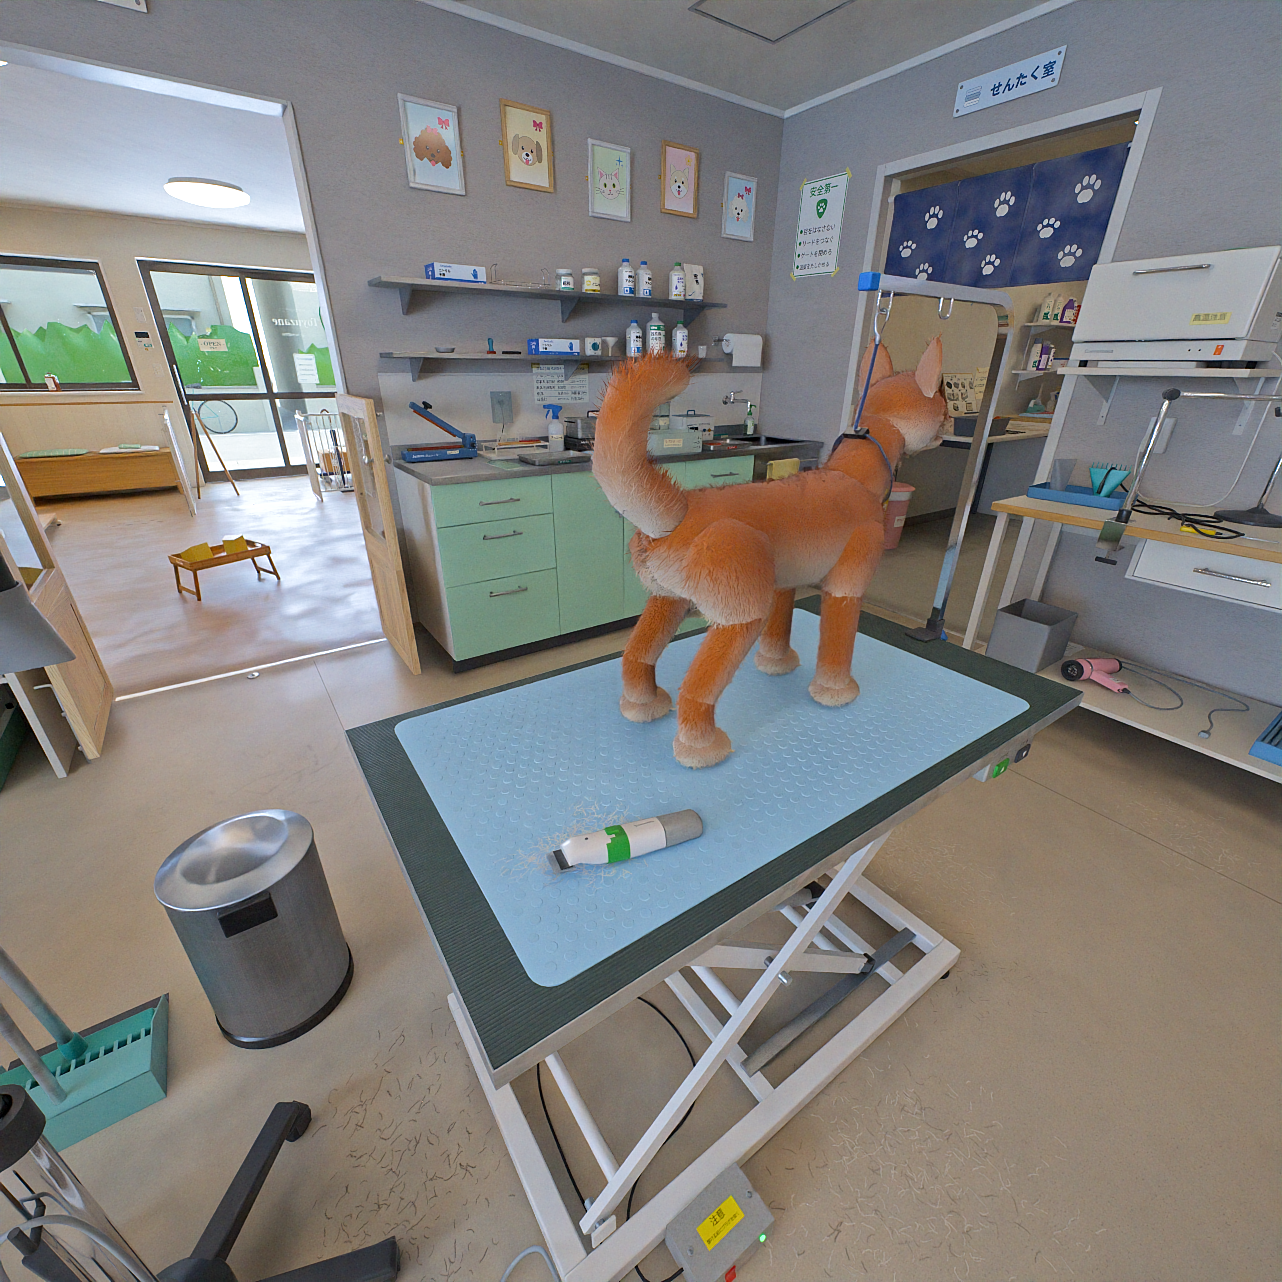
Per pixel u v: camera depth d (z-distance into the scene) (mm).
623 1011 1256
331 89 2062
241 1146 1034
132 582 3646
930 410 891
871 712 977
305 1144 1038
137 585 3598
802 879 674
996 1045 1200
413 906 1494
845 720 955
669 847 699
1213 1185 997
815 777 820
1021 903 1519
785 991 1300
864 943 1357
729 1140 996
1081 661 2203
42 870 1588
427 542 2453
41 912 1467
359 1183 989
